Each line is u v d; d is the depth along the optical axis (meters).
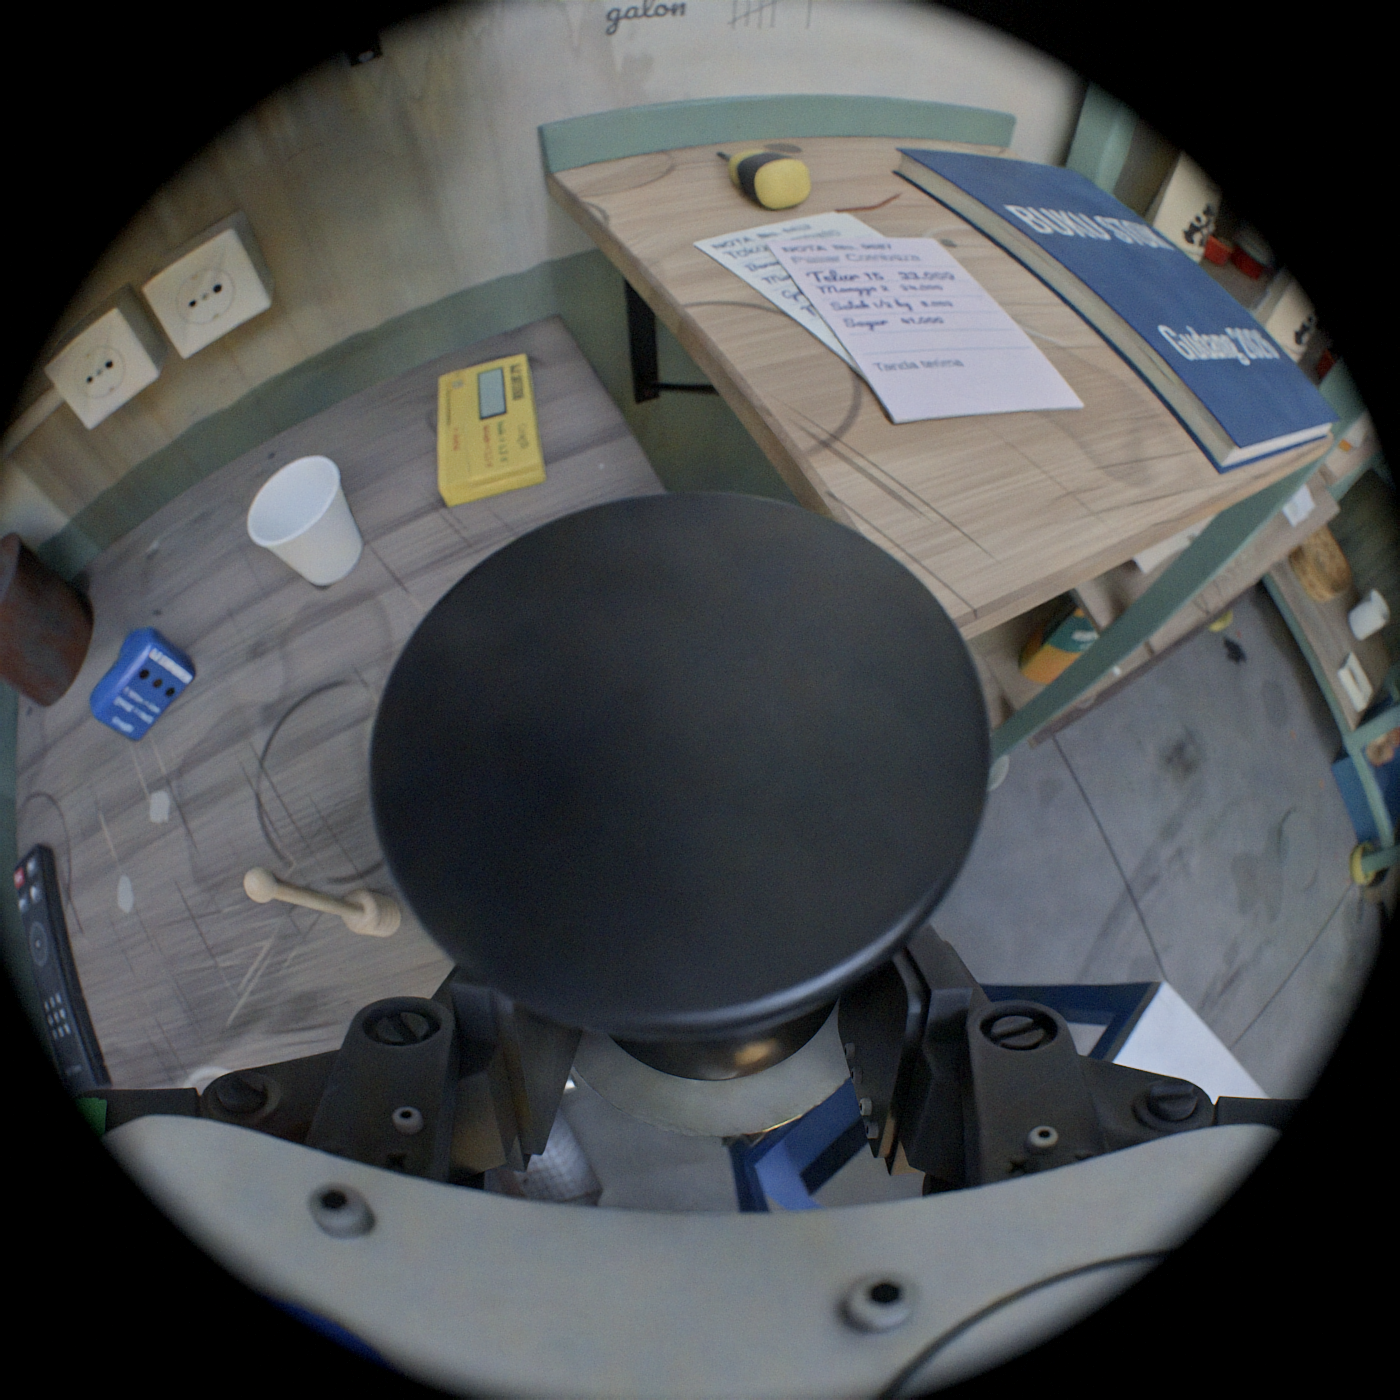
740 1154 0.782
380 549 0.363
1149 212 0.385
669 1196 0.895
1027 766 1.179
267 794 0.306
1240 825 1.105
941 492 0.212
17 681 0.284
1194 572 0.511
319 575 0.342
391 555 0.361
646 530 0.053
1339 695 1.029
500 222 0.353
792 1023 0.092
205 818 0.300
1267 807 1.115
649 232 0.282
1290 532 0.740
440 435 0.368
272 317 0.326
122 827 0.295
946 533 0.205
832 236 0.278
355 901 0.260
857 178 0.320
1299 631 1.127
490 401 0.377
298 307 0.332
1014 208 0.278
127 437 0.323
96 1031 0.242
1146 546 0.222
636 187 0.309
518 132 0.291
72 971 0.249
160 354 0.277
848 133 0.355
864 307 0.248
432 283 0.374
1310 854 1.058
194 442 0.370
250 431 0.396
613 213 0.294
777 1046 0.092
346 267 0.326
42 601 0.288
